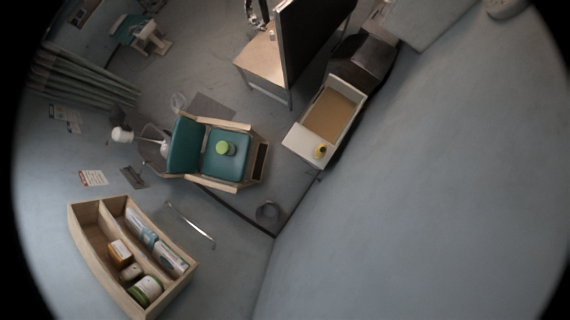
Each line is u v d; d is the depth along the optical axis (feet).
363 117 5.138
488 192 0.533
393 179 1.632
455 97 1.127
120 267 1.484
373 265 1.125
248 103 7.405
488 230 0.441
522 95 0.350
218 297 2.708
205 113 7.385
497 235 0.376
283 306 1.942
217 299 2.640
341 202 2.709
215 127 5.572
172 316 1.628
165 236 2.587
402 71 3.422
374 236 1.368
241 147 5.256
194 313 1.986
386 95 3.801
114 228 1.797
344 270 1.424
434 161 1.132
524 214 0.264
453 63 1.294
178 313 1.766
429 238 0.802
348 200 2.483
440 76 1.538
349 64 4.480
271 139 7.404
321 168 4.518
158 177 5.262
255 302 3.157
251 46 5.066
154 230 2.587
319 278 1.723
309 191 6.672
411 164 1.449
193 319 1.851
